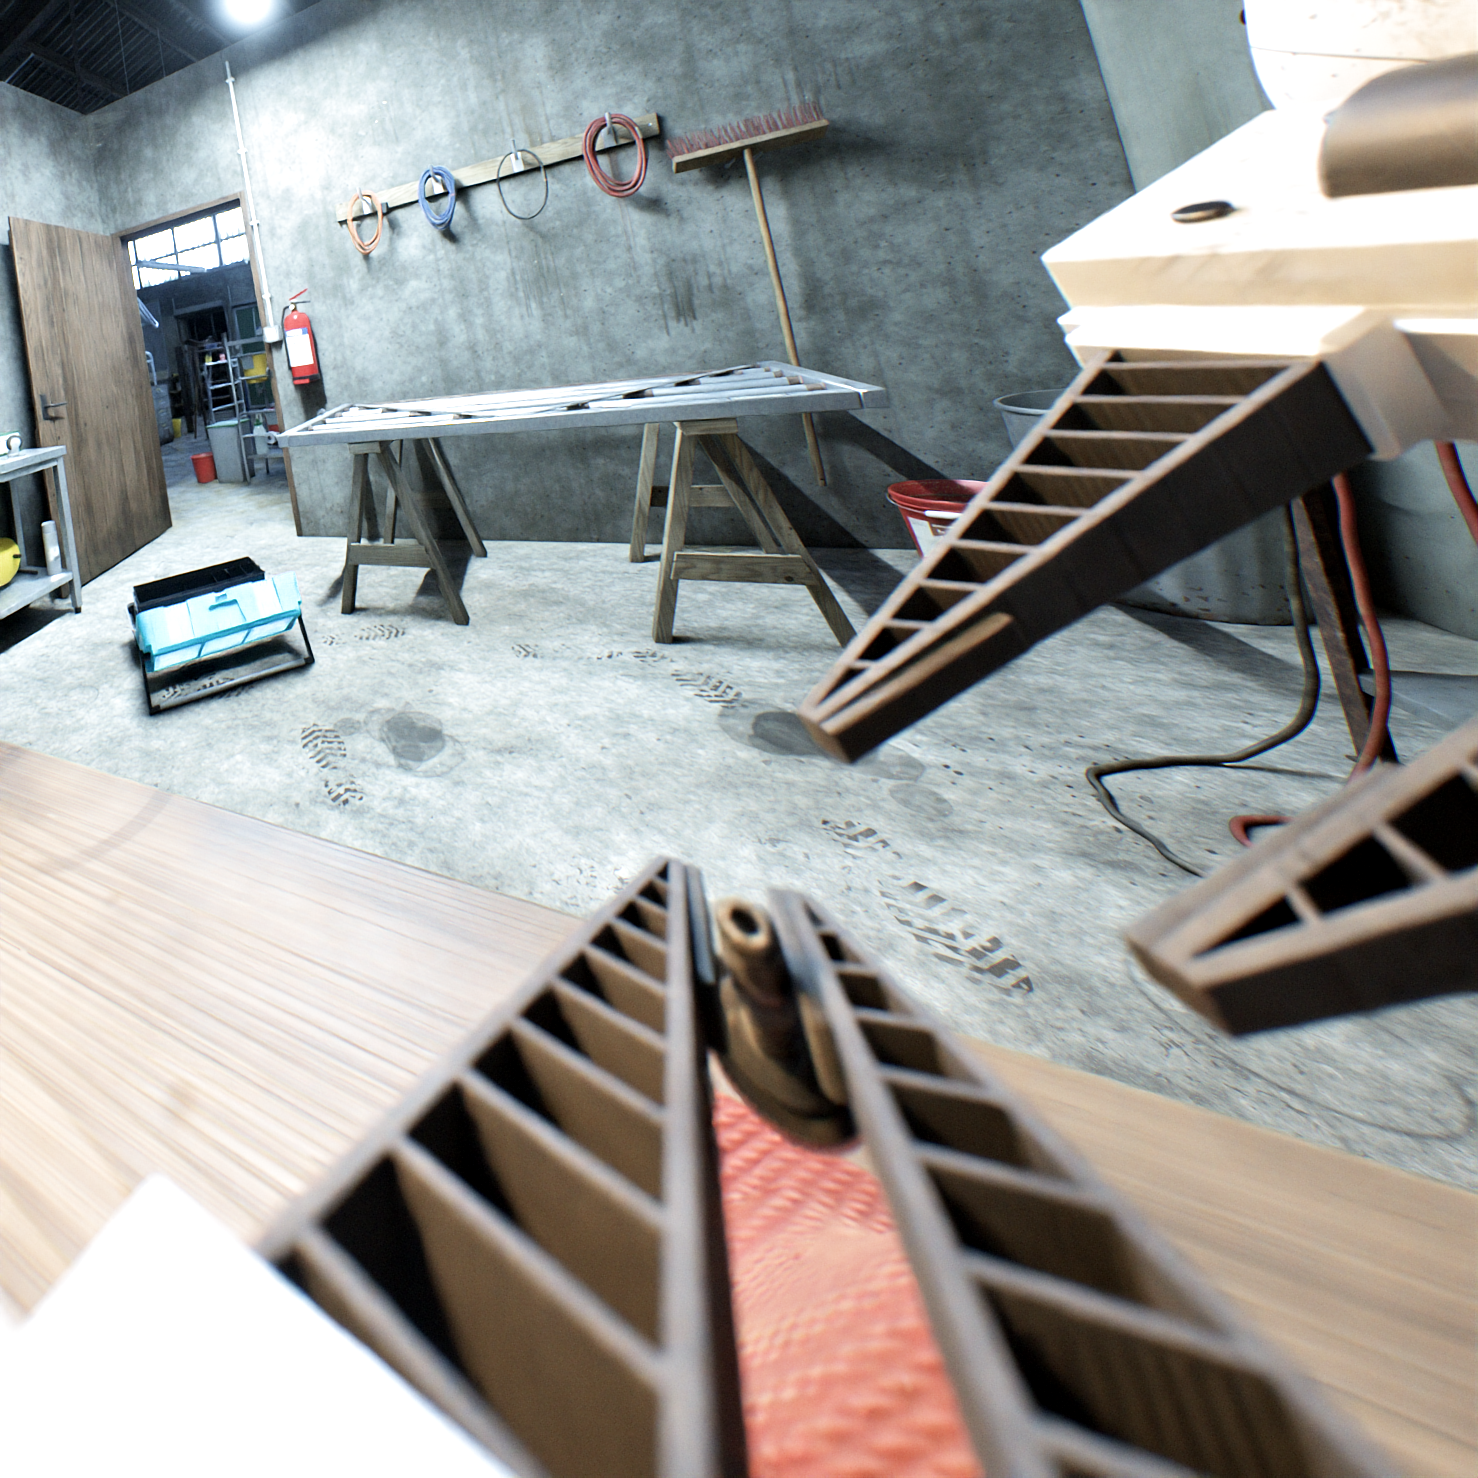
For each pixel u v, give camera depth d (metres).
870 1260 0.092
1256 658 1.361
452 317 2.893
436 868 1.169
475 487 2.853
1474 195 0.083
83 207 3.933
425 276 2.956
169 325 12.698
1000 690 1.390
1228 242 0.099
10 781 0.297
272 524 3.668
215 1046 0.168
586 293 2.599
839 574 2.016
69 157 3.902
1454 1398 0.093
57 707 1.978
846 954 0.069
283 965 0.187
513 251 2.747
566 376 2.645
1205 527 0.086
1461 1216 0.109
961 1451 0.075
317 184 3.247
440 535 2.943
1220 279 0.101
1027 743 1.235
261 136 3.421
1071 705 1.314
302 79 3.281
